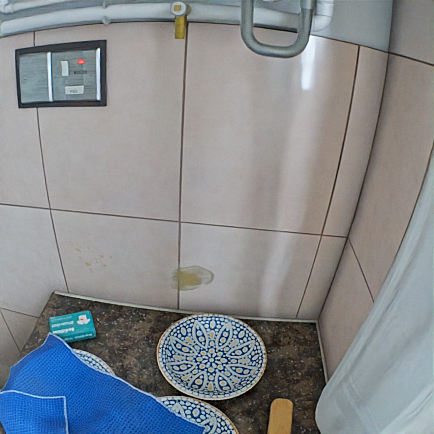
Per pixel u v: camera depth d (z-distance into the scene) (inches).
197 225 23.91
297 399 21.27
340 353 21.43
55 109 20.26
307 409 20.50
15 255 27.18
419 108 13.75
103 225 24.59
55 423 17.40
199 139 20.73
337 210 22.36
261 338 26.20
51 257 26.77
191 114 19.95
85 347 24.11
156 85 19.17
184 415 19.65
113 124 20.61
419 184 13.94
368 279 18.98
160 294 27.63
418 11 12.38
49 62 18.32
